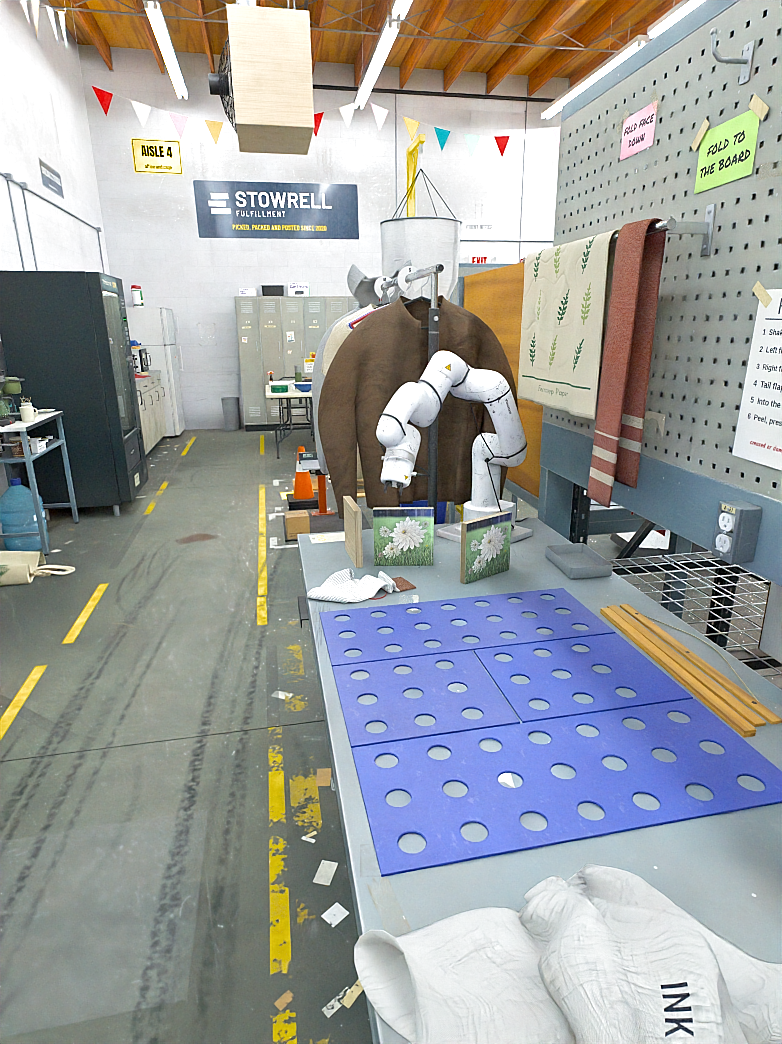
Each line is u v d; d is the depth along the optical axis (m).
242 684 2.711
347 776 0.880
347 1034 1.376
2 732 2.408
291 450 7.769
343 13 6.838
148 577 3.877
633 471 1.357
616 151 1.457
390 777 0.872
